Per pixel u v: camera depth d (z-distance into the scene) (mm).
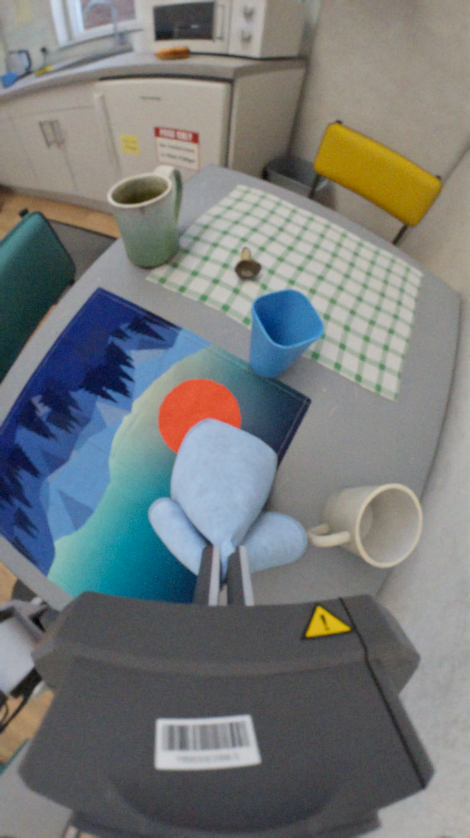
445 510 273
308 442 335
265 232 413
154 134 667
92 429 322
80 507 298
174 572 289
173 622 63
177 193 342
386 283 406
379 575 298
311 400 346
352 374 359
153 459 319
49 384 332
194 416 333
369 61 410
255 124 653
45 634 58
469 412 309
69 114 645
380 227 1145
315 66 531
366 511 312
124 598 70
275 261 398
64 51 545
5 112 608
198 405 337
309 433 338
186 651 53
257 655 52
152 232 314
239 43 365
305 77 600
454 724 81
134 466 315
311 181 1058
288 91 619
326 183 960
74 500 300
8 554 275
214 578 102
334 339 370
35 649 51
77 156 891
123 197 303
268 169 930
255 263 359
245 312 370
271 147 863
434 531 273
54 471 306
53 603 266
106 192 1092
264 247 404
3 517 286
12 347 428
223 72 393
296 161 995
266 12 235
